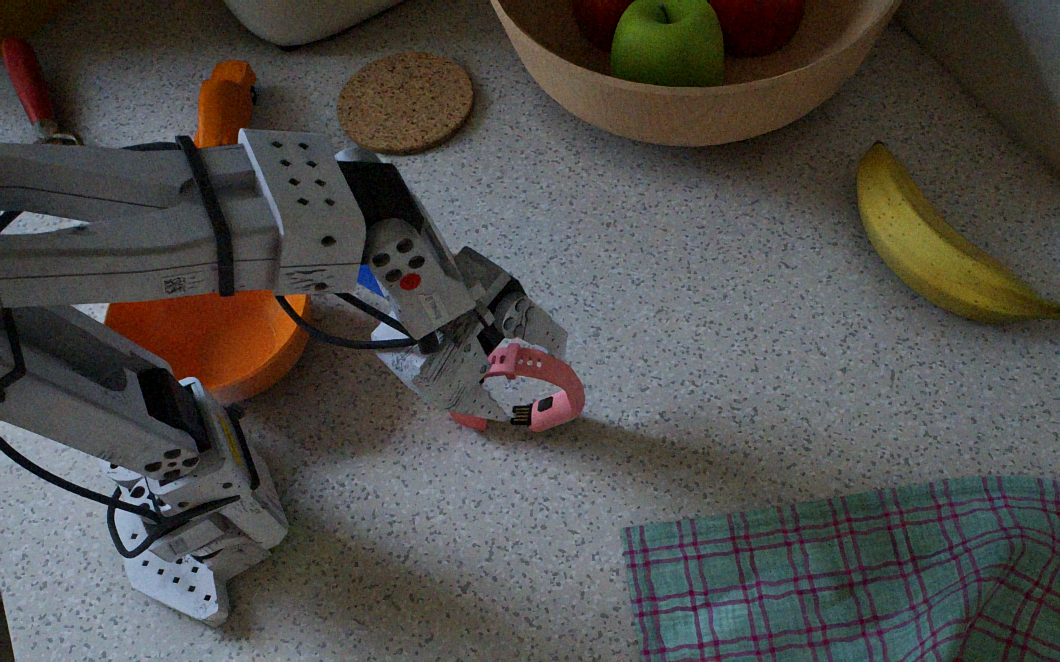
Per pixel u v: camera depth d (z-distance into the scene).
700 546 0.448
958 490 0.454
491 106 0.594
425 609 0.442
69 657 0.440
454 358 0.371
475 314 0.372
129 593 0.453
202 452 0.359
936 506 0.451
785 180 0.553
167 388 0.342
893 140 0.563
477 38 0.624
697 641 0.427
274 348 0.508
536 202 0.555
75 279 0.250
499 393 0.495
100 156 0.268
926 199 0.508
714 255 0.530
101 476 0.484
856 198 0.544
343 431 0.489
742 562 0.443
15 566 0.463
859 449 0.469
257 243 0.272
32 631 0.447
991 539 0.424
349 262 0.291
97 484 0.482
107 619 0.448
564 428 0.483
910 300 0.509
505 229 0.547
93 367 0.330
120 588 0.455
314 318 0.524
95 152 0.268
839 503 0.454
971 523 0.440
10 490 0.483
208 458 0.358
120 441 0.315
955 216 0.534
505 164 0.570
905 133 0.565
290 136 0.292
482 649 0.431
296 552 0.459
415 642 0.435
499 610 0.440
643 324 0.510
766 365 0.494
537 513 0.462
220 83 0.564
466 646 0.432
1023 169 0.547
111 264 0.251
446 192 0.562
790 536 0.448
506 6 0.520
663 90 0.464
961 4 0.558
